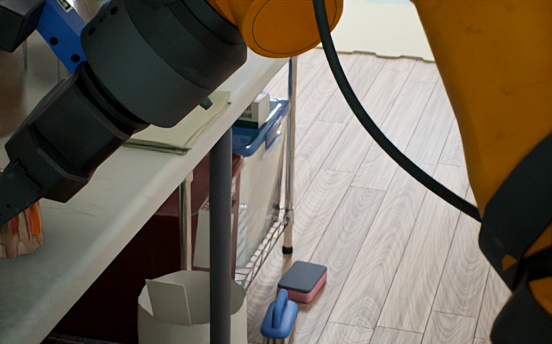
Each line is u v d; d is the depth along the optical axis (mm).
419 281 2252
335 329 2079
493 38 382
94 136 724
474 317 2130
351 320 2109
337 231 2446
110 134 723
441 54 403
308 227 2460
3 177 751
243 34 670
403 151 2867
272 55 690
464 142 398
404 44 3668
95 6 1201
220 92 1068
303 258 2329
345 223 2482
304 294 2154
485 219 385
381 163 2793
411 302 2175
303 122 3036
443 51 401
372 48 3621
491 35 383
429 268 2302
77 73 733
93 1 1199
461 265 2317
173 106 722
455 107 403
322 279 2216
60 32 728
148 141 971
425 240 2416
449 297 2196
